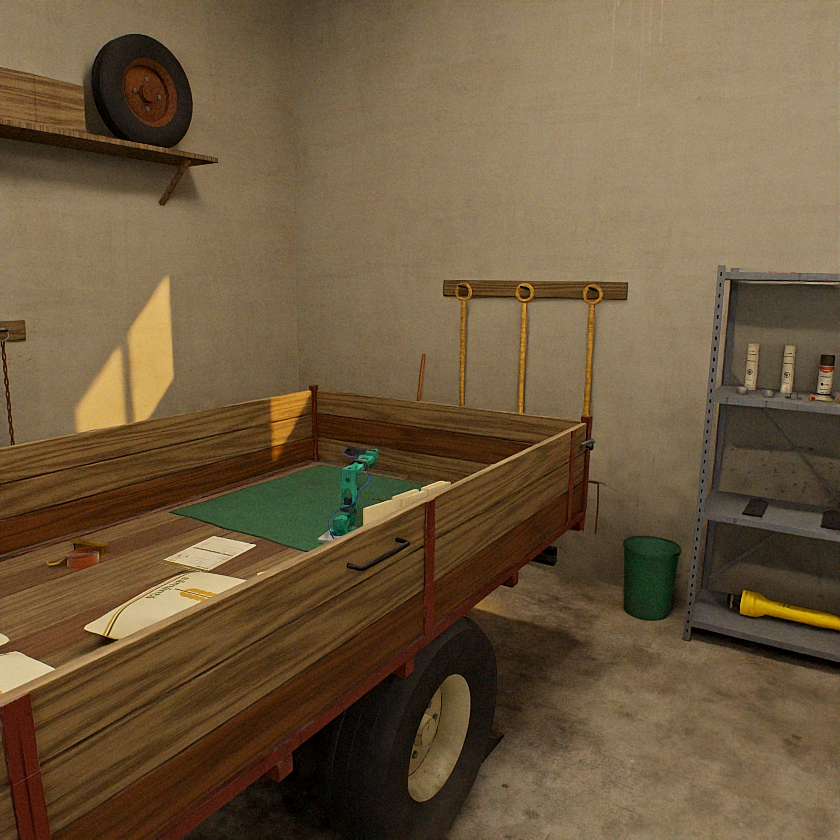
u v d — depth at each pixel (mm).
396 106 4505
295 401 3663
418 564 1872
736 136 3462
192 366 4477
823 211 3307
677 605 3928
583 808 2371
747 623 3461
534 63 3966
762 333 3546
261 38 4629
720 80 3458
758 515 3310
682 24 3509
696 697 3031
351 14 4578
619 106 3750
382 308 4818
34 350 3581
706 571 3856
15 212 3410
